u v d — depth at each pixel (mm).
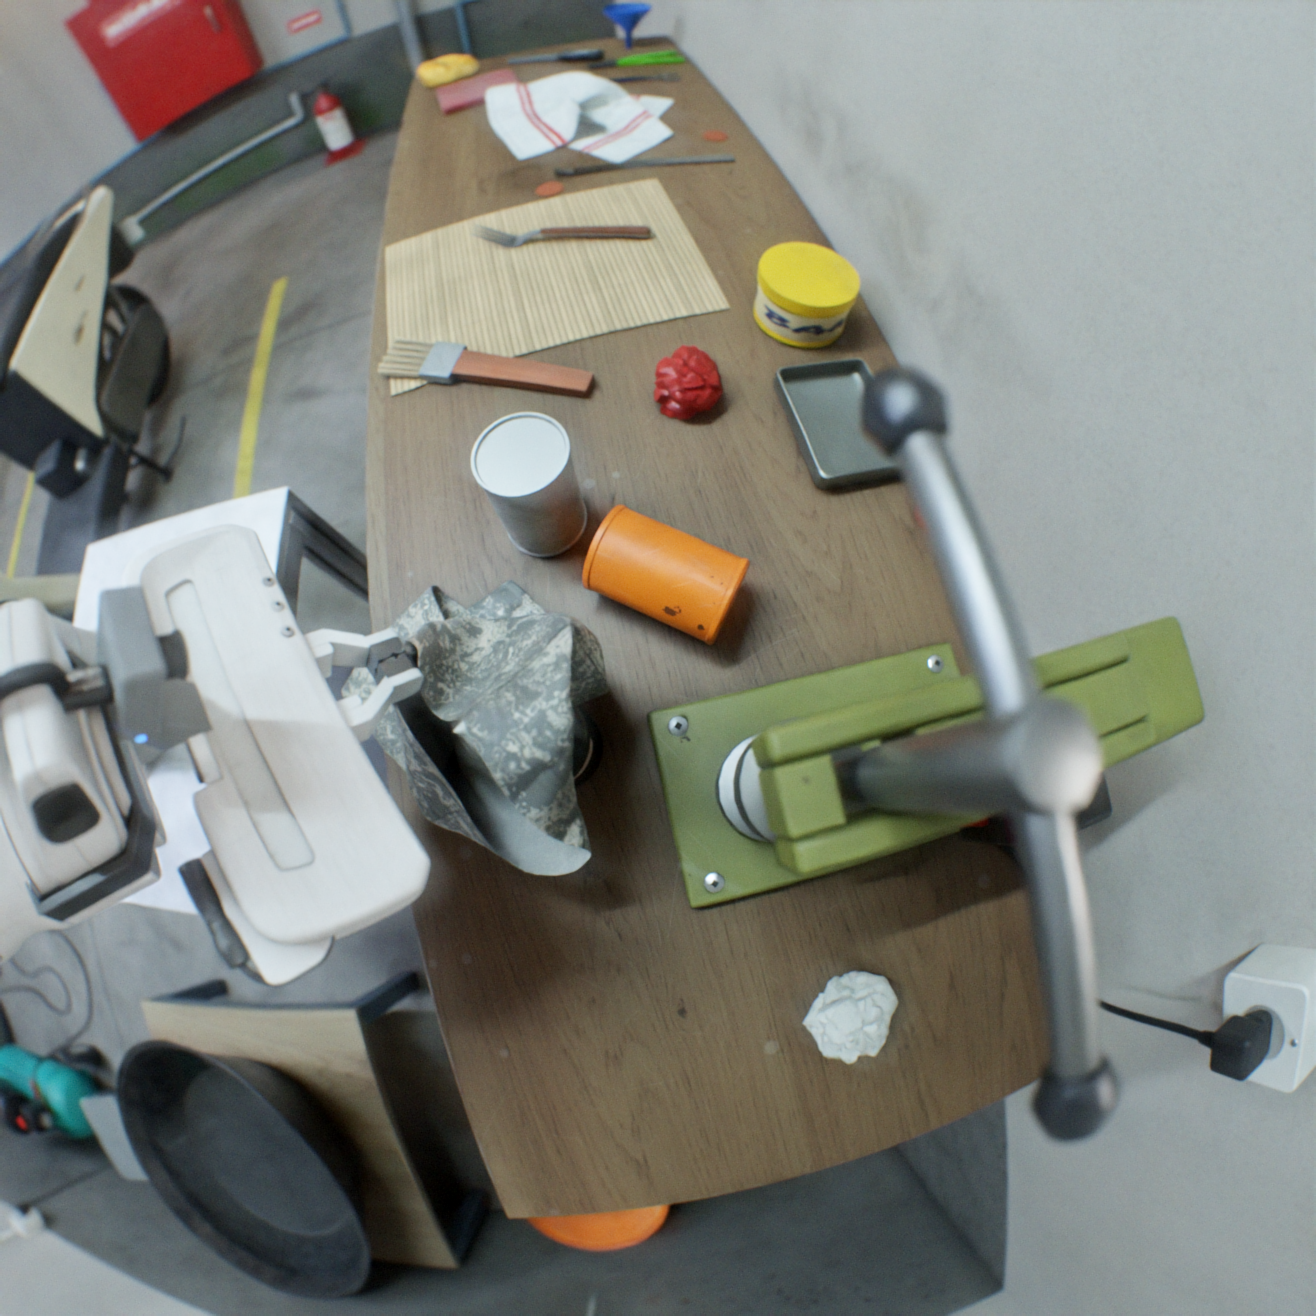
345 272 1571
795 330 475
